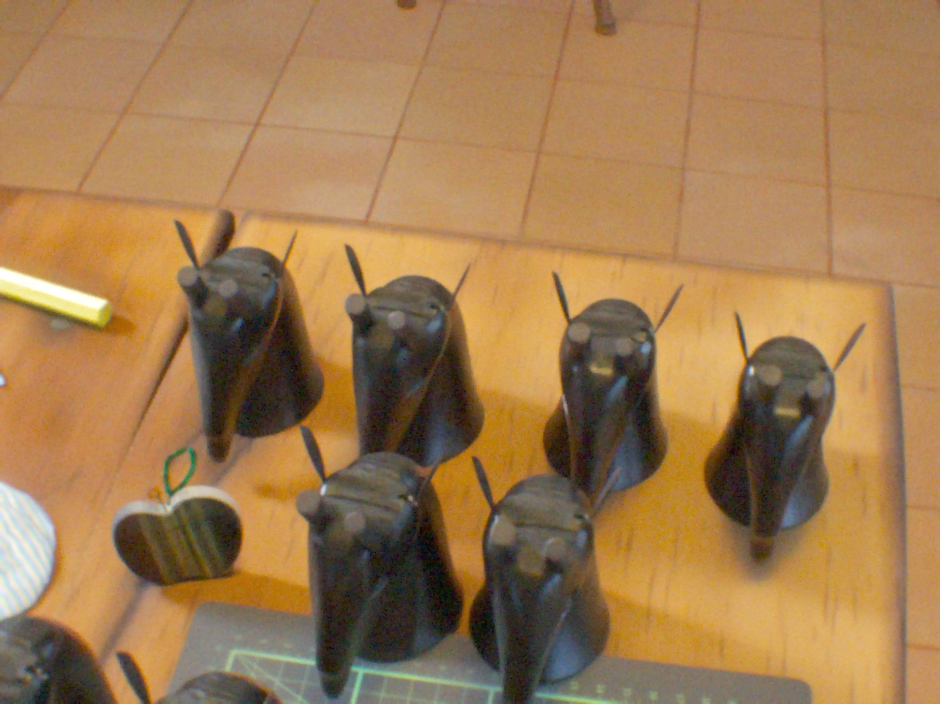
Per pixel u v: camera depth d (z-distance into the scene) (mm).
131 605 649
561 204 2192
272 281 675
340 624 573
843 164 2282
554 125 2336
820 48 2524
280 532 680
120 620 643
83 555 667
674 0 2626
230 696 512
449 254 823
